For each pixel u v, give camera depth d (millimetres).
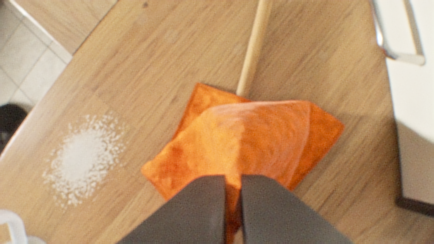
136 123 253
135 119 254
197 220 80
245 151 125
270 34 240
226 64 244
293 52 236
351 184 222
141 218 247
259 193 96
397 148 217
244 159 121
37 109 271
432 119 169
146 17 259
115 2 265
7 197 271
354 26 229
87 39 267
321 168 226
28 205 266
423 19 166
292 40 237
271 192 96
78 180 259
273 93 236
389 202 215
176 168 228
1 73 1347
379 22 173
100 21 268
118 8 264
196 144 220
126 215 249
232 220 108
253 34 230
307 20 236
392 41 203
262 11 229
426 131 175
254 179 108
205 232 74
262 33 229
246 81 228
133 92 256
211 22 249
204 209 86
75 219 257
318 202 225
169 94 250
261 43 230
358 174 221
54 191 262
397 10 190
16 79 1327
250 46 230
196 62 249
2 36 1366
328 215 223
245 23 244
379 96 222
